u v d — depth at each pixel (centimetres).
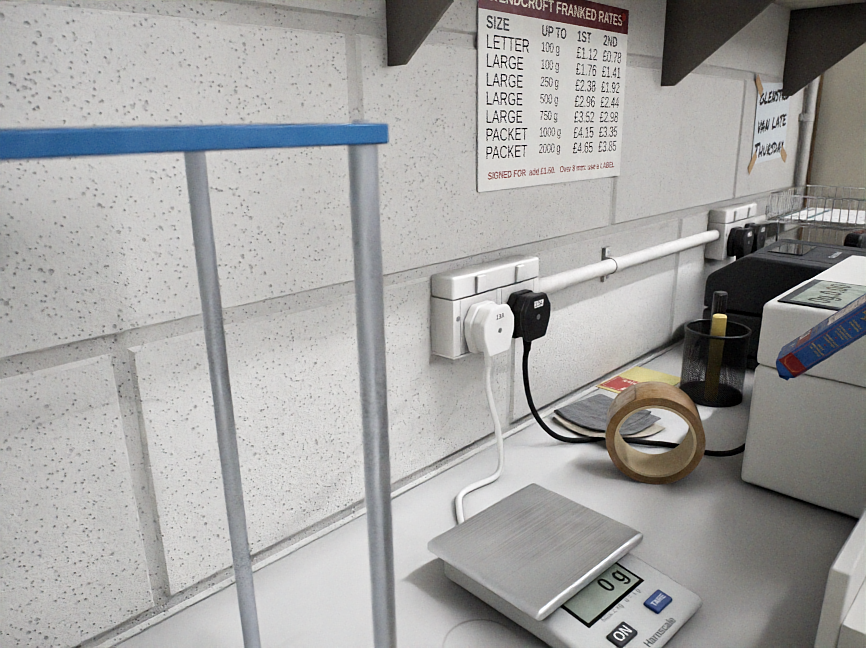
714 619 50.4
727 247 115.9
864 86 137.6
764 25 118.1
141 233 45.8
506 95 70.4
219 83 47.7
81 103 41.5
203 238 37.0
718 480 70.3
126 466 48.2
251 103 49.8
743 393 92.9
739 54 112.5
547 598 47.3
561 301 86.3
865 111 138.5
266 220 52.7
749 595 52.9
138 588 50.7
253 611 44.5
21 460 42.9
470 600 53.1
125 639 50.7
